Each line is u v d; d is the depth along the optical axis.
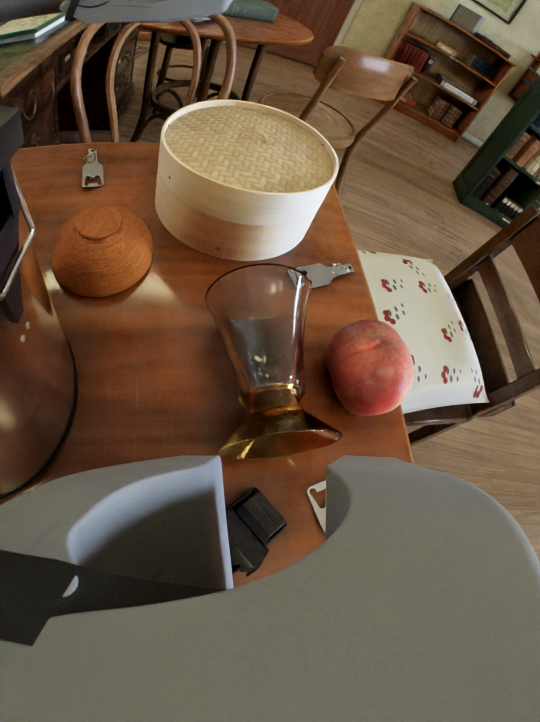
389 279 0.715
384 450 0.378
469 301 0.950
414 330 0.677
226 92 0.748
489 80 2.141
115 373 0.324
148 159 0.452
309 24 2.238
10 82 0.431
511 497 1.322
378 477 0.065
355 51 0.766
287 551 0.306
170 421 0.323
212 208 0.348
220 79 2.027
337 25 2.210
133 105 1.642
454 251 1.879
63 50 0.627
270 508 0.301
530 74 2.052
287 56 2.566
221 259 0.414
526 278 2.094
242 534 0.258
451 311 0.749
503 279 1.959
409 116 2.692
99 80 1.221
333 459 0.356
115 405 0.312
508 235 0.733
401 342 0.335
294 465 0.342
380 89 0.923
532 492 1.372
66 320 0.327
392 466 0.079
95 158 0.417
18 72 0.445
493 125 2.758
